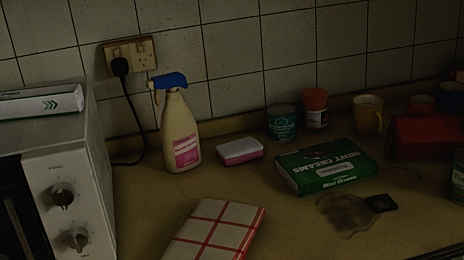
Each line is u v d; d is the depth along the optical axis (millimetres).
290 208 1023
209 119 1318
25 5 1072
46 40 1120
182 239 926
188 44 1208
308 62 1309
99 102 1222
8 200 748
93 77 1189
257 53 1263
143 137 1227
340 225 958
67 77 1173
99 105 1226
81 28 1127
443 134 1014
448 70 1432
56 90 893
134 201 1098
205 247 898
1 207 798
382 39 1330
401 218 957
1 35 1088
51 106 891
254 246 930
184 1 1156
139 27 1160
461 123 1017
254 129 1348
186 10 1168
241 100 1315
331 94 1373
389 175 1092
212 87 1277
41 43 1120
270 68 1291
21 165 773
